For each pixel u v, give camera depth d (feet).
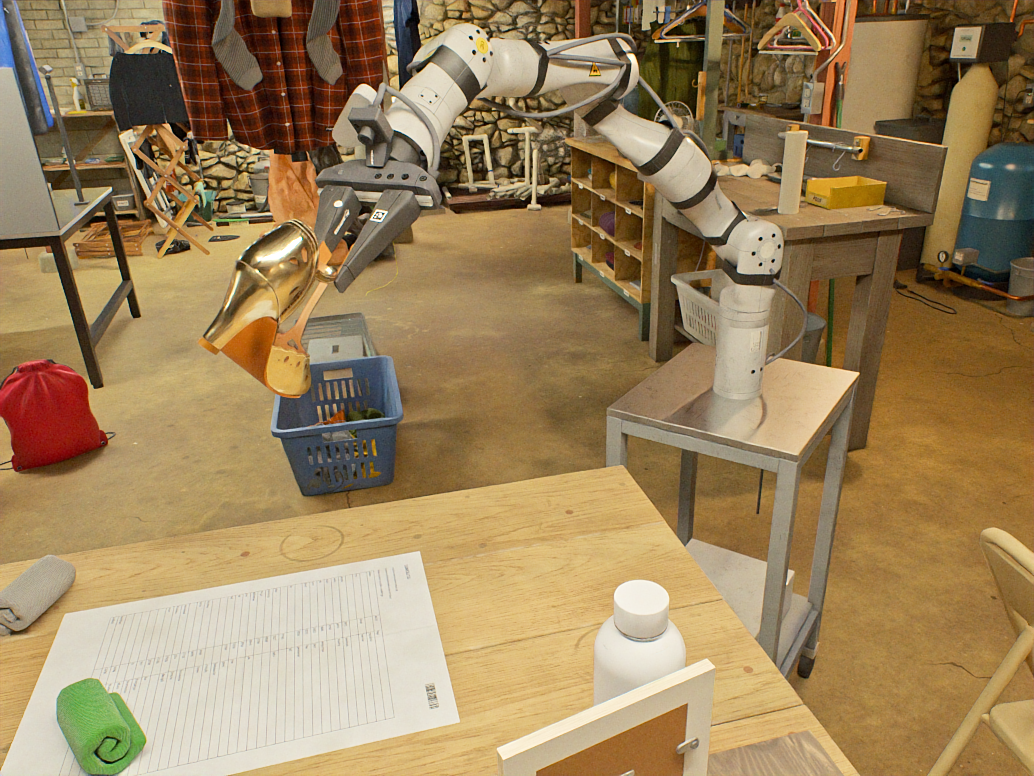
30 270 18.449
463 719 2.600
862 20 15.766
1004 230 13.879
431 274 17.223
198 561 3.430
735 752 2.443
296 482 9.374
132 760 2.499
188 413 11.193
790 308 8.641
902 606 7.095
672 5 12.793
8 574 3.394
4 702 2.739
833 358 12.283
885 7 17.313
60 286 17.184
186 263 18.653
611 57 3.807
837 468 5.547
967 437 9.873
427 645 2.915
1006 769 5.558
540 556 3.384
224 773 2.442
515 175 25.826
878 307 8.927
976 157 14.074
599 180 14.414
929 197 8.353
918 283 15.556
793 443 4.458
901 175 8.705
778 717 2.570
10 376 9.434
